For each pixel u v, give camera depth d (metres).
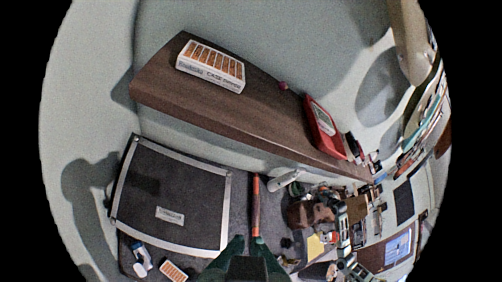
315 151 0.231
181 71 0.150
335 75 0.274
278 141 0.182
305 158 0.211
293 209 0.630
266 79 0.264
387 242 0.973
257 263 0.079
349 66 0.247
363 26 0.159
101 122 0.161
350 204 0.784
